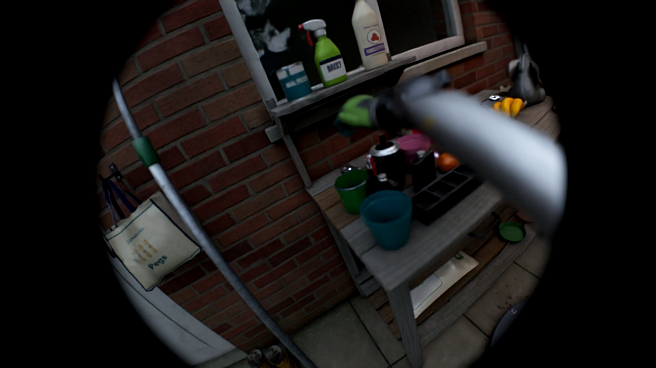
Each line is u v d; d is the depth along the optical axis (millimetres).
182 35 540
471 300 803
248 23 1763
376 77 918
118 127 541
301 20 1933
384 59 681
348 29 2143
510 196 155
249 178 771
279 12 1831
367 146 938
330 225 912
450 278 861
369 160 693
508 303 882
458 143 193
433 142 231
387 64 697
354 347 994
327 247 1042
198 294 836
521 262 1021
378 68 670
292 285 1033
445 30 1139
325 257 1059
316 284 1100
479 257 949
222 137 687
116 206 560
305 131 798
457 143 194
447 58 917
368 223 419
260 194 808
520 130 152
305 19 1944
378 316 1094
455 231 439
